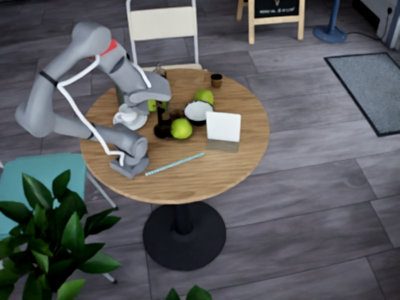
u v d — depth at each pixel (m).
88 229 0.677
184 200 1.123
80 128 0.936
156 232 1.870
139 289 1.691
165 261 1.769
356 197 2.009
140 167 1.188
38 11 3.588
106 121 1.356
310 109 2.498
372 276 1.695
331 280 1.694
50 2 3.715
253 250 1.816
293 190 2.053
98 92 2.660
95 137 0.997
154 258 1.782
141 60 2.916
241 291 1.676
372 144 2.273
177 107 1.399
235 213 1.963
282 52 2.963
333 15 3.009
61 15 3.495
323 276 1.710
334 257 1.774
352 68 2.808
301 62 2.868
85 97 2.627
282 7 2.916
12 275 0.568
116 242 1.858
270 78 2.731
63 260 0.632
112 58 0.898
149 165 1.213
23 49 3.103
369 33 3.185
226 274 1.735
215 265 1.767
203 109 1.343
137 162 1.187
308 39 3.099
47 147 2.307
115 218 0.689
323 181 2.089
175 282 1.713
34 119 0.792
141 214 1.969
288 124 2.403
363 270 1.719
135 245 1.846
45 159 1.613
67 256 0.691
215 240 1.837
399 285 1.653
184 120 1.259
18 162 1.604
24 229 0.617
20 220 0.688
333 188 2.055
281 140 2.309
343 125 2.391
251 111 1.378
